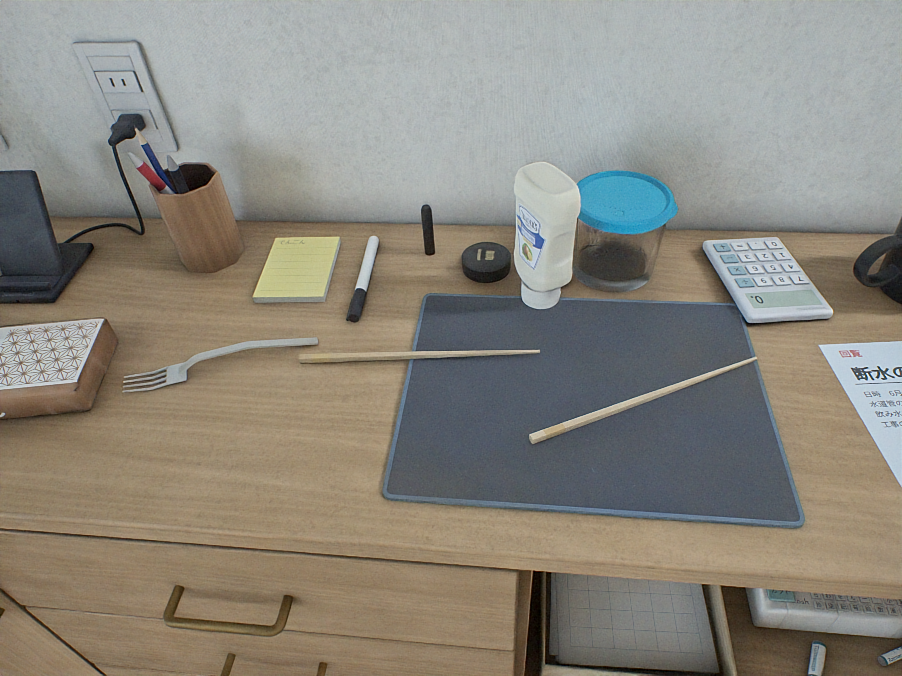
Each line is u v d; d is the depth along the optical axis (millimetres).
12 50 725
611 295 709
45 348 637
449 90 703
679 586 877
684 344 646
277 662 740
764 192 748
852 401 590
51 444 600
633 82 676
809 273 719
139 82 731
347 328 692
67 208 875
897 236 636
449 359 647
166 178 732
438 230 812
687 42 643
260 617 648
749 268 704
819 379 611
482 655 656
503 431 581
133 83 728
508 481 544
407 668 707
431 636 635
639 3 623
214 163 800
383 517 530
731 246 736
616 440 568
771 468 540
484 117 721
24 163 830
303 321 704
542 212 597
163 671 815
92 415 623
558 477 544
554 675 794
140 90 733
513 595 551
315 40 681
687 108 689
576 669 778
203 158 797
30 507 553
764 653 826
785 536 501
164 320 716
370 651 682
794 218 768
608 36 647
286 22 671
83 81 742
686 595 868
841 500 520
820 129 690
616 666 809
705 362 628
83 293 757
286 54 695
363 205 820
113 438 602
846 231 773
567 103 699
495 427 584
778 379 613
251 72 713
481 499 533
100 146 800
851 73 647
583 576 893
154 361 671
